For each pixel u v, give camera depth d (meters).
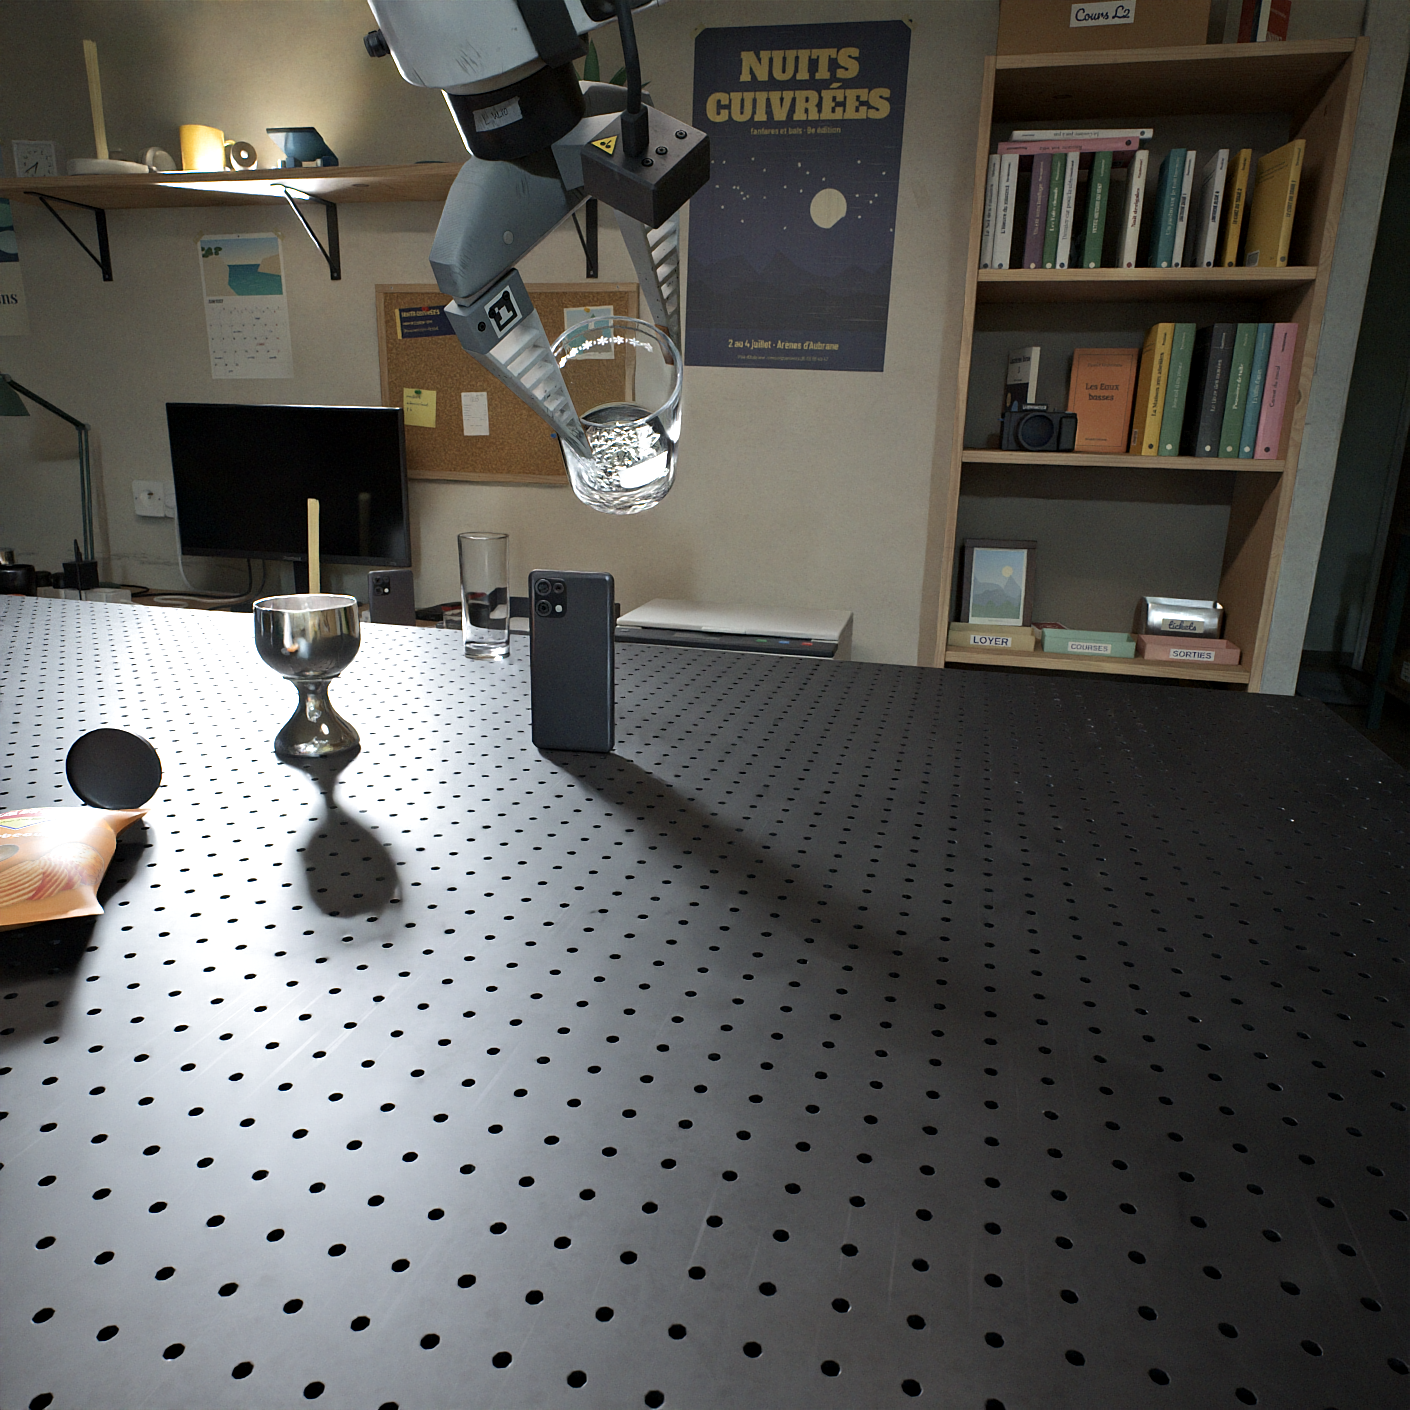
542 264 2.104
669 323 0.611
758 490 2.115
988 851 0.731
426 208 2.131
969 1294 0.357
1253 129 1.752
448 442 2.231
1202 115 1.764
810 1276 0.363
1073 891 0.671
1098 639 1.862
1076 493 1.962
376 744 0.933
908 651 2.125
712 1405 0.315
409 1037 0.496
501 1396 0.316
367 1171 0.408
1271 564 1.642
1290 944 0.608
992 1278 0.367
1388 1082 0.480
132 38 2.189
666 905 0.638
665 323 0.610
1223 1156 0.429
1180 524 1.933
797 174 1.948
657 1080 0.469
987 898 0.658
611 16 0.430
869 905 0.645
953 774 0.892
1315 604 5.391
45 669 1.169
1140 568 1.968
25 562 2.595
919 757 0.935
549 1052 0.487
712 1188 0.404
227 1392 0.315
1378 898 0.672
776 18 1.891
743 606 2.054
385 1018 0.511
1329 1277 0.368
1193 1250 0.379
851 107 1.898
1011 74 1.586
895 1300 0.354
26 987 0.531
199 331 2.322
